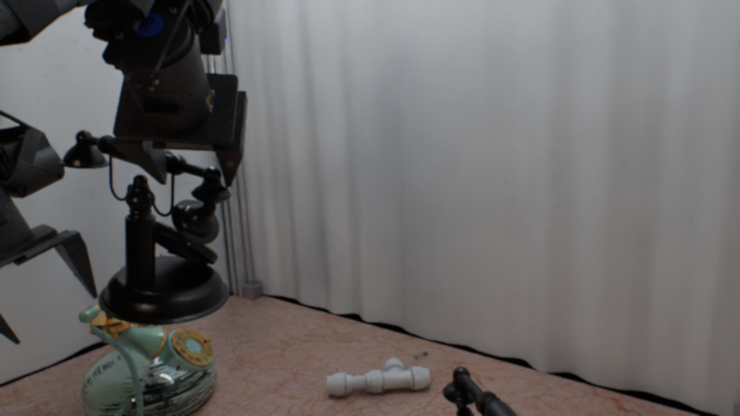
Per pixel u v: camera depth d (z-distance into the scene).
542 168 0.837
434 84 0.941
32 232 0.649
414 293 1.050
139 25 0.341
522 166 0.878
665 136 0.740
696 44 0.691
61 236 0.668
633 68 0.741
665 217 0.760
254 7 1.180
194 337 0.865
